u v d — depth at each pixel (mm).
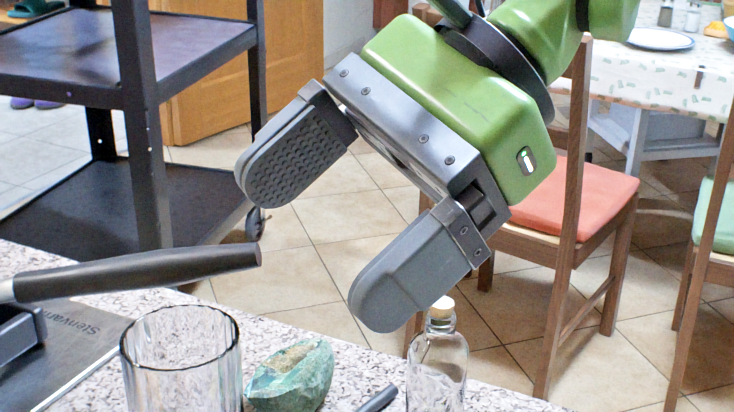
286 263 2500
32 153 3096
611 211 1902
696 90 1958
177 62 2004
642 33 2161
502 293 2424
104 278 518
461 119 348
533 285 2474
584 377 2093
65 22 2263
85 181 2474
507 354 2159
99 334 628
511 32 373
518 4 378
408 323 2059
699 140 3029
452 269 355
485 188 353
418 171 362
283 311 2272
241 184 393
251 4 2353
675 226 2883
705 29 2228
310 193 2939
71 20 2285
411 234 336
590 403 2003
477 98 351
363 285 333
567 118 3801
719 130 3005
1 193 2796
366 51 387
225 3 3206
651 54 2026
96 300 679
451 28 371
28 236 2163
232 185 2510
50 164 3020
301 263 2505
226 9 3219
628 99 2020
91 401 570
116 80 1859
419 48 376
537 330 2265
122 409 565
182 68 1941
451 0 351
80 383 586
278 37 3512
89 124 2574
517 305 2371
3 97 3597
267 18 3424
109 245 2147
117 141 3246
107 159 2624
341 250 2590
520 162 357
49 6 3909
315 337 652
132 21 1710
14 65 1910
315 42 3714
